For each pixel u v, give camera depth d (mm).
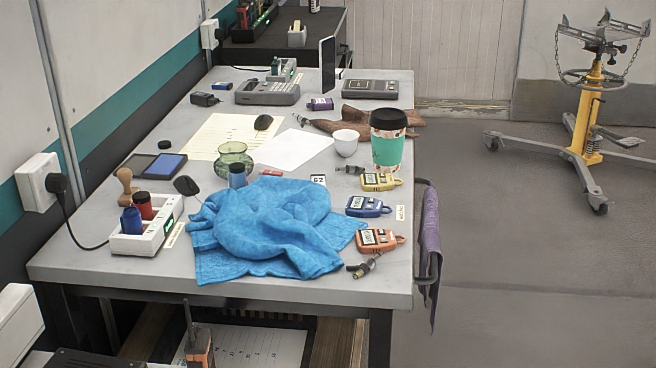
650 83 3695
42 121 1127
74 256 1104
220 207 1163
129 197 1262
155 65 1637
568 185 3176
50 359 1006
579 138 3266
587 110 3181
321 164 1422
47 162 1071
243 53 2144
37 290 1136
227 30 2253
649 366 2030
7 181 1032
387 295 1003
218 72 2053
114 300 1462
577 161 3204
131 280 1063
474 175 3292
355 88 1805
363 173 1341
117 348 1487
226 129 1615
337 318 1515
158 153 1490
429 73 3935
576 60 3693
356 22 3841
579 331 2194
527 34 3660
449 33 3794
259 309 1074
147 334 1471
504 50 3796
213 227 1114
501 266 2557
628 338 2154
